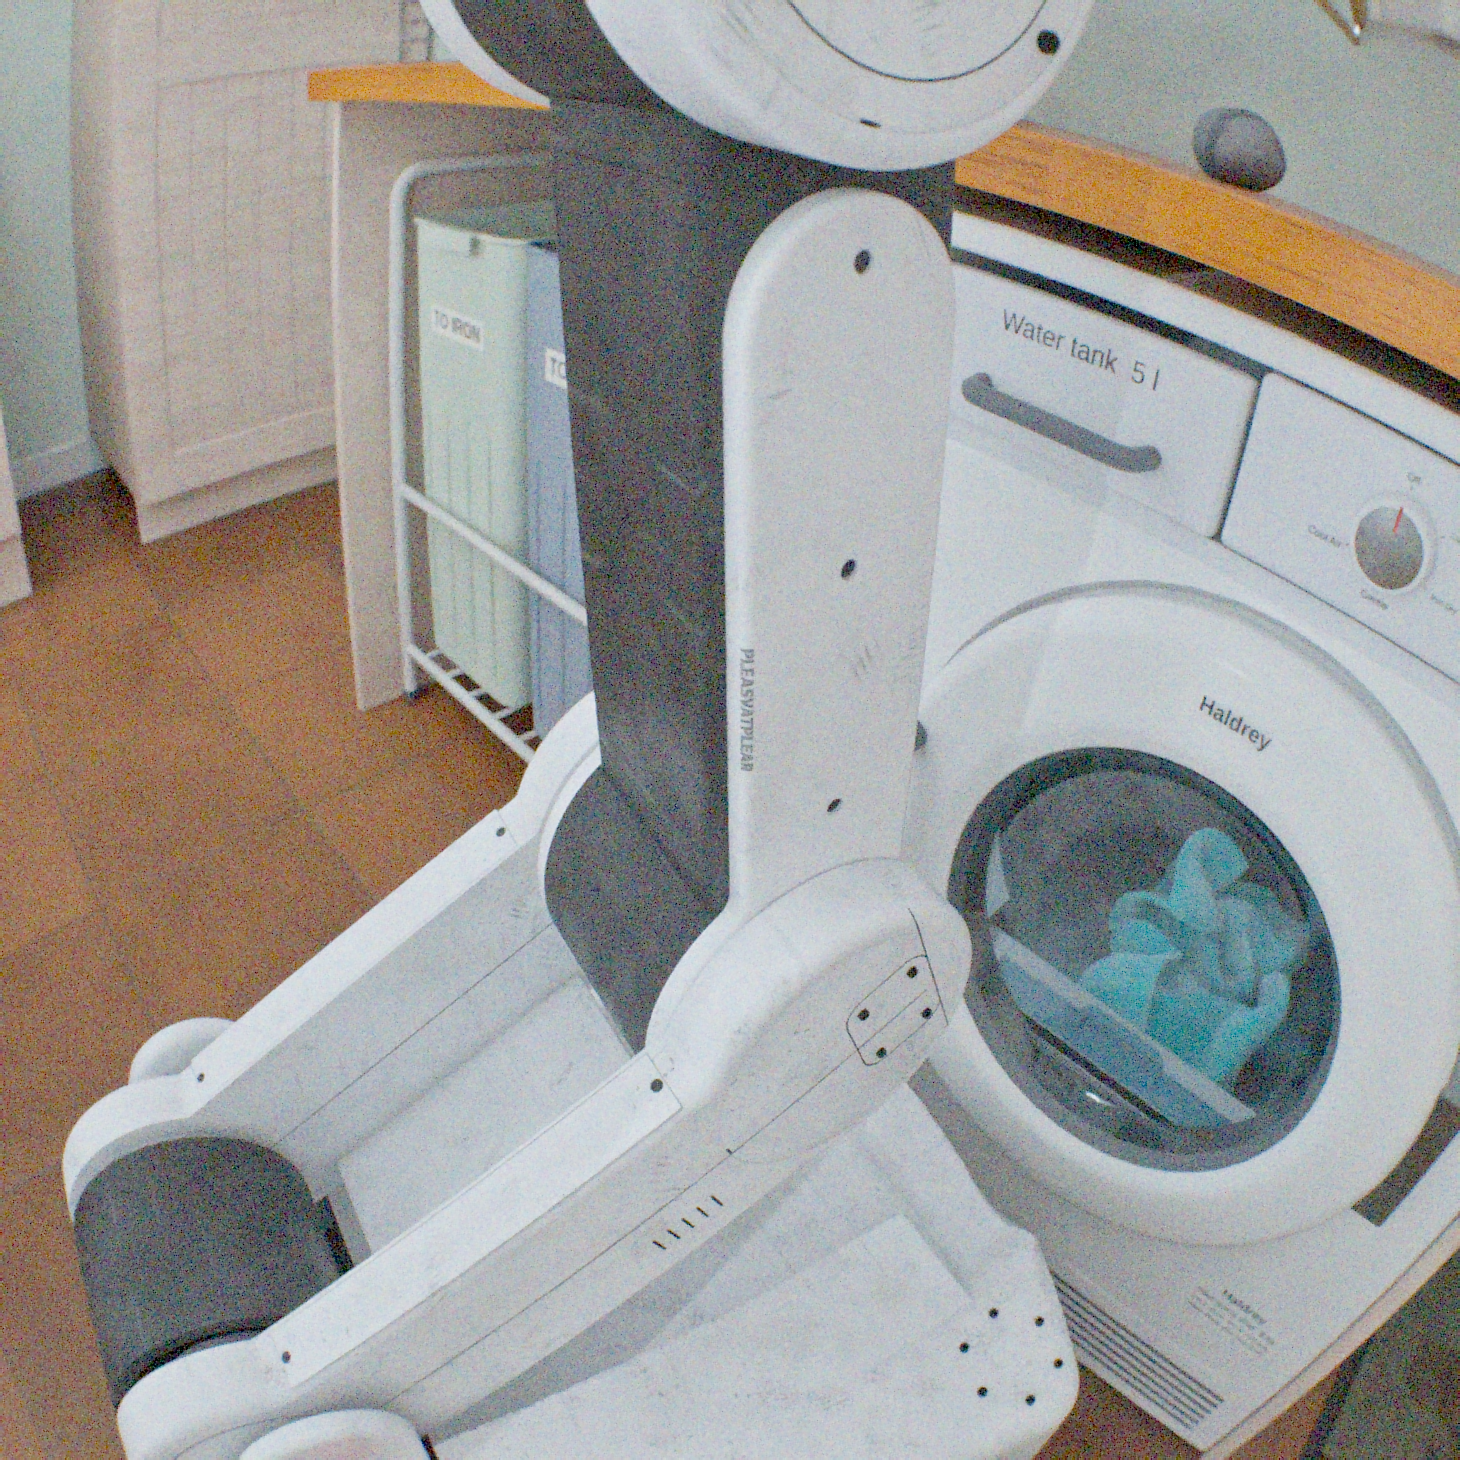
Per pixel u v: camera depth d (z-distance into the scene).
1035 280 0.700
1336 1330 0.611
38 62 1.571
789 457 0.309
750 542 0.318
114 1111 0.462
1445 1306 0.865
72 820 1.275
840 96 0.214
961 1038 0.753
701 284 0.275
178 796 1.349
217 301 1.764
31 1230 0.797
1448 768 0.465
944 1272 0.553
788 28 0.198
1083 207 0.485
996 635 0.633
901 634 0.380
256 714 1.520
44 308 1.911
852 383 0.307
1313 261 0.406
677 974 0.427
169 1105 0.474
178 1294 0.391
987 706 0.641
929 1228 0.636
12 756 1.358
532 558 1.244
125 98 1.392
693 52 0.197
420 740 1.518
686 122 0.248
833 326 0.291
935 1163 0.678
